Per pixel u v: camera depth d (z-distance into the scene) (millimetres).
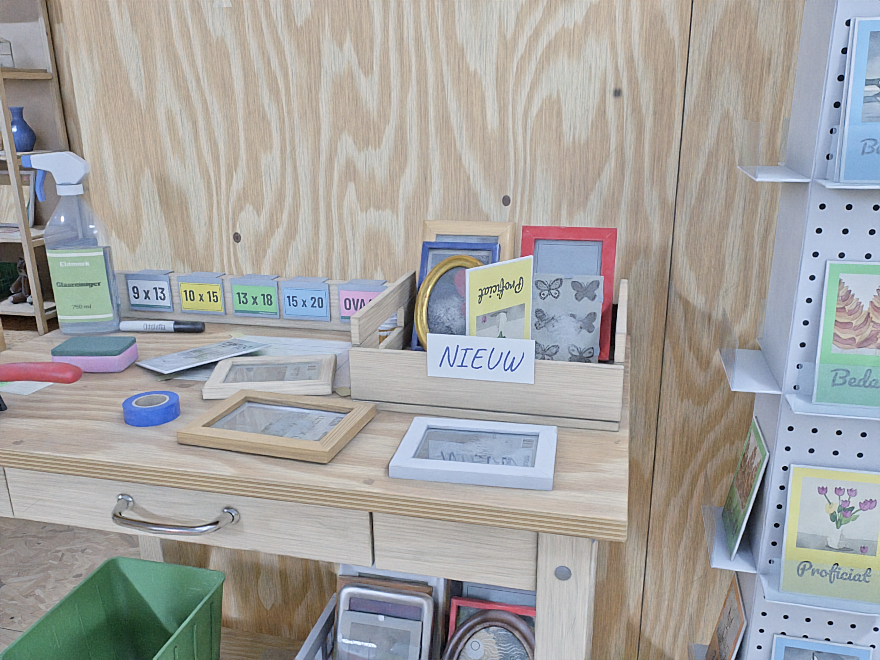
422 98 1127
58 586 1874
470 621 1137
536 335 977
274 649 1357
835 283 787
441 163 1150
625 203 1102
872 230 771
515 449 767
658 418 1190
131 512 833
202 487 753
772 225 1063
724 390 1151
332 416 853
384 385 872
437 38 1096
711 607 1267
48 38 3767
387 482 721
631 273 1131
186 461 768
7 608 1796
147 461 769
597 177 1101
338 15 1120
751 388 856
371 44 1121
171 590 1284
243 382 936
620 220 1112
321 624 1202
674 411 1180
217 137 1225
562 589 723
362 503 712
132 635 1325
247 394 895
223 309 1219
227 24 1165
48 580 1898
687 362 1151
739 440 1169
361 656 1180
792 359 829
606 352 991
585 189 1110
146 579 1292
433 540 751
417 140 1148
